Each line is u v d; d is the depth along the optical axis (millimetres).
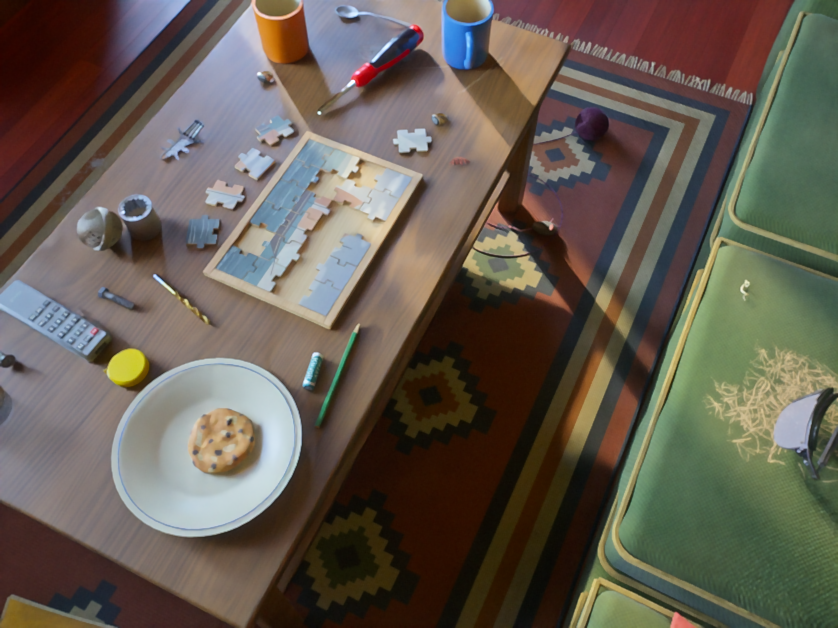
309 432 1000
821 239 1155
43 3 2038
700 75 1916
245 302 1095
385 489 1396
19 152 1791
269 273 1109
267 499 936
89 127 1821
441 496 1390
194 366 1023
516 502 1385
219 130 1254
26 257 1642
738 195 1213
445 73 1318
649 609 904
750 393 1017
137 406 995
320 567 1329
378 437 1445
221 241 1147
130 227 1121
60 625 1188
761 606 902
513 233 1674
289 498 957
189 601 901
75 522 943
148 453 975
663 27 2000
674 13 2025
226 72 1318
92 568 1329
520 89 1300
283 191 1182
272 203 1172
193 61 1929
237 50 1344
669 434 998
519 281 1614
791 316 1073
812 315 1074
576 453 1430
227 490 957
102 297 1091
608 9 2034
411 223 1164
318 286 1098
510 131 1254
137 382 1025
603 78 1903
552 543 1350
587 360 1524
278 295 1097
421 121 1265
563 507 1381
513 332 1555
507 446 1436
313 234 1149
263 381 1014
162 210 1175
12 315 1072
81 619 1214
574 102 1864
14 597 1230
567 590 1311
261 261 1119
